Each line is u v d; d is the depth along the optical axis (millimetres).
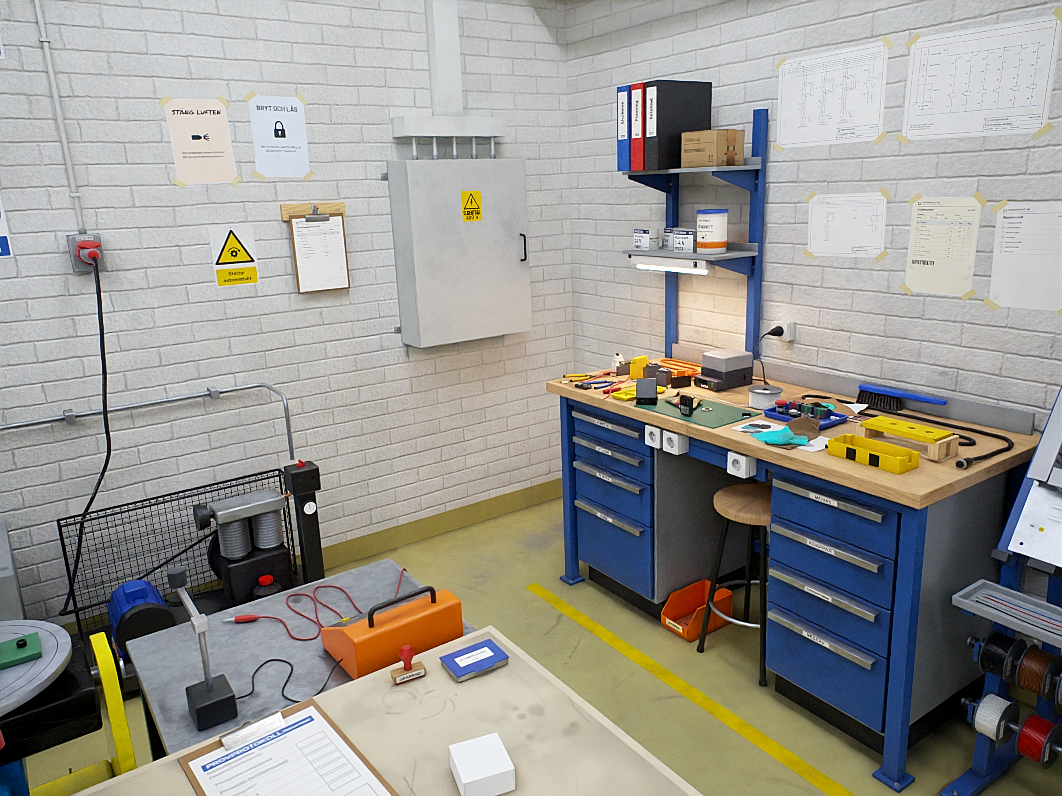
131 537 3180
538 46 3814
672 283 3512
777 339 3101
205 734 1436
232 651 1689
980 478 2165
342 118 3343
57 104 2761
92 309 2952
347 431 3622
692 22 3238
